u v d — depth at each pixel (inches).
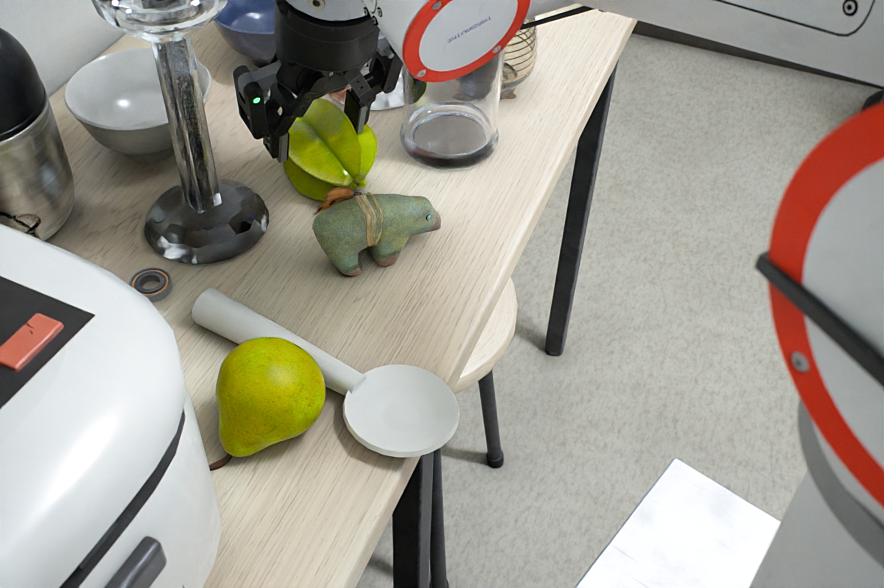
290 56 26.61
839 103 85.70
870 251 8.42
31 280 18.01
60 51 35.34
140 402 16.55
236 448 23.90
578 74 37.25
